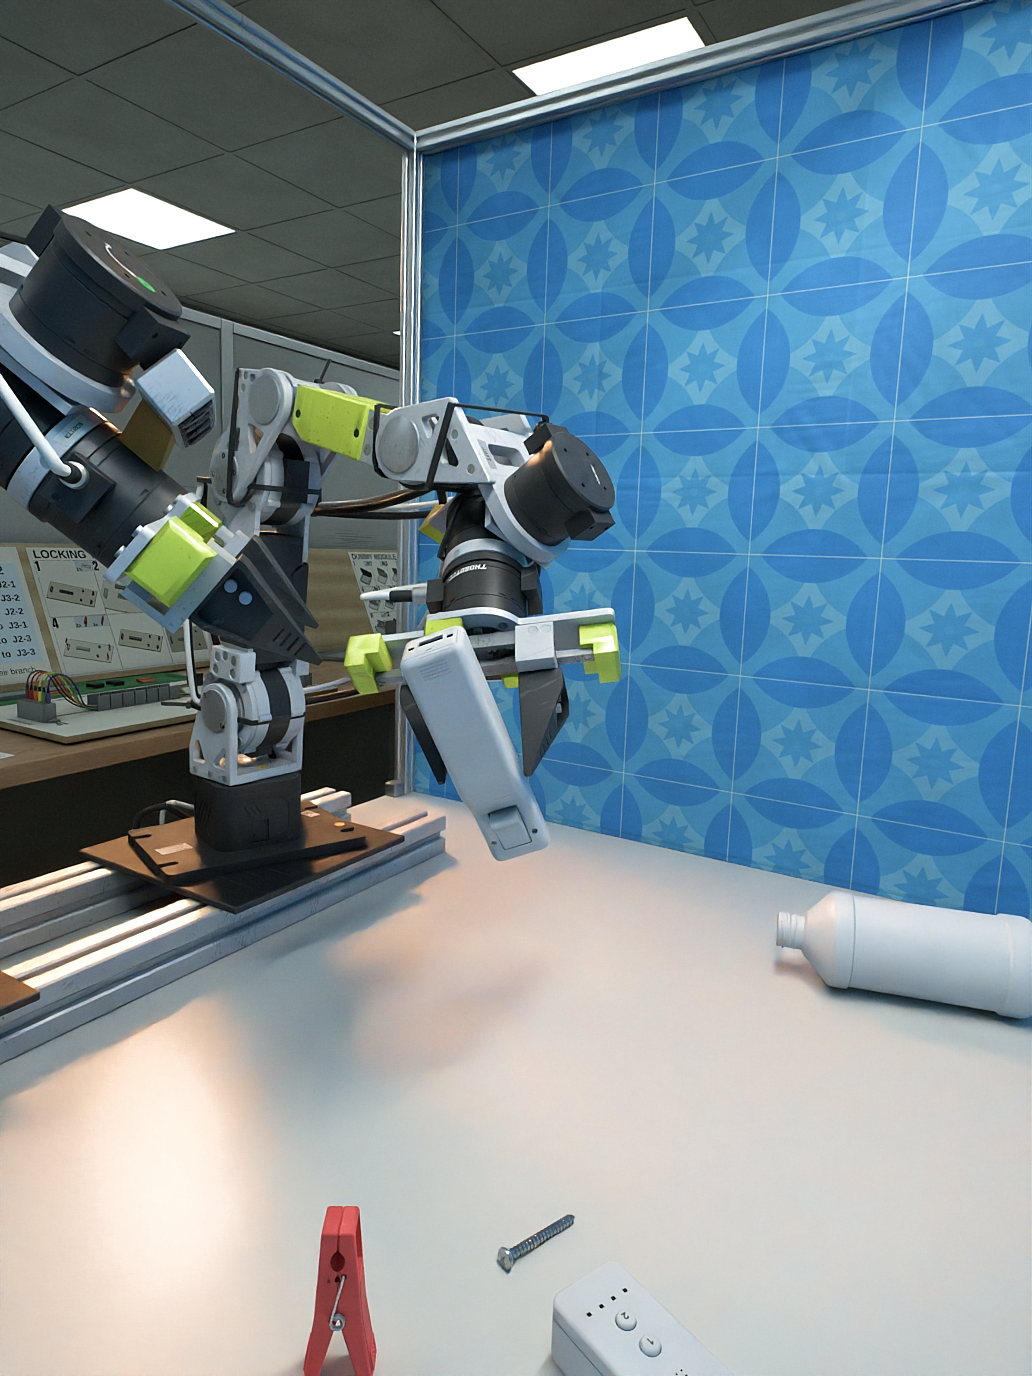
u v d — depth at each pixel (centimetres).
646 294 88.8
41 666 179.2
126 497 39.5
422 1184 43.7
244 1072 52.4
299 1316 36.1
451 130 97.5
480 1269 38.7
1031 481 72.5
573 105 88.9
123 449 40.2
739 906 79.3
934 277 74.7
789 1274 38.9
